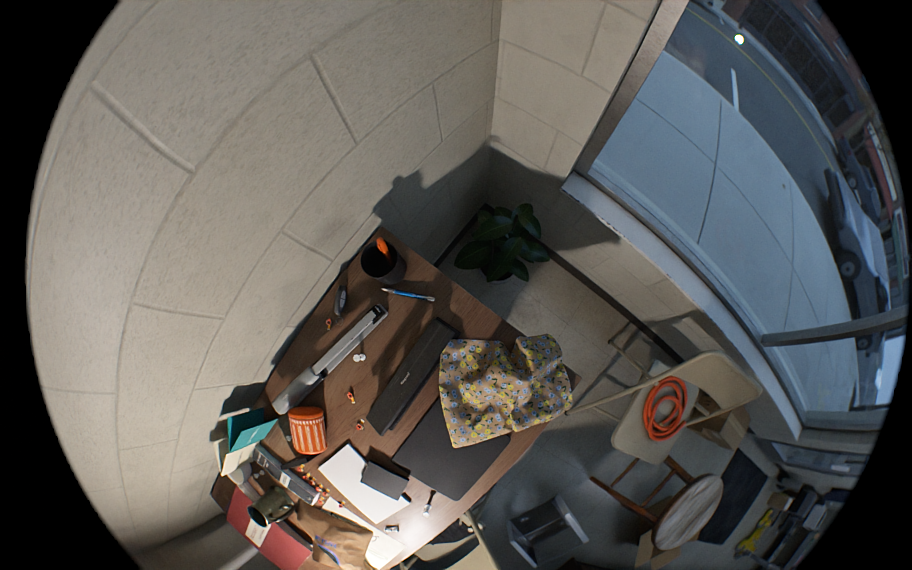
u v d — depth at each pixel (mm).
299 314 581
